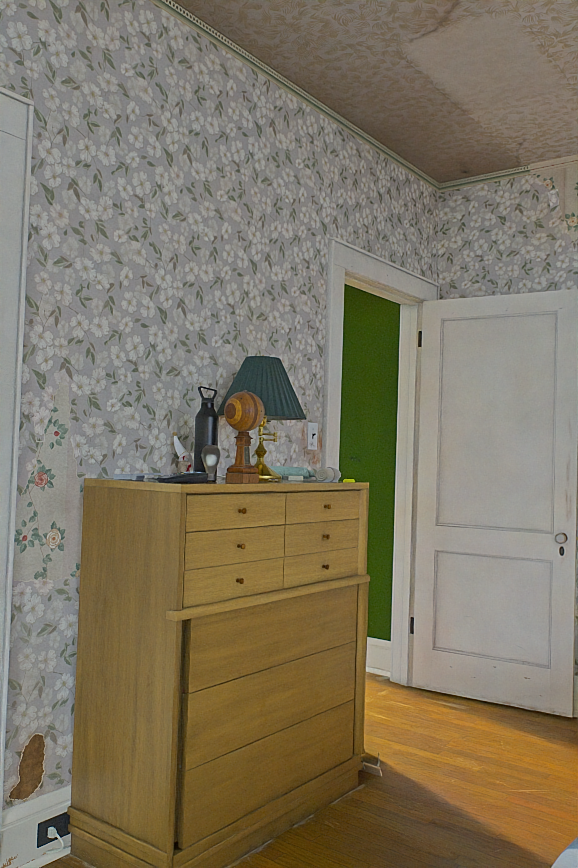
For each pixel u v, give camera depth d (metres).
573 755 3.161
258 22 2.741
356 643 2.780
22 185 2.140
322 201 3.345
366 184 3.637
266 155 3.033
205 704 2.129
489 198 4.070
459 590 3.910
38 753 2.215
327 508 2.628
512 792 2.784
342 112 3.429
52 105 2.239
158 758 2.052
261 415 2.337
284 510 2.435
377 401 4.391
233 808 2.226
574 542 3.624
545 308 3.743
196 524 2.116
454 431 3.962
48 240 2.231
